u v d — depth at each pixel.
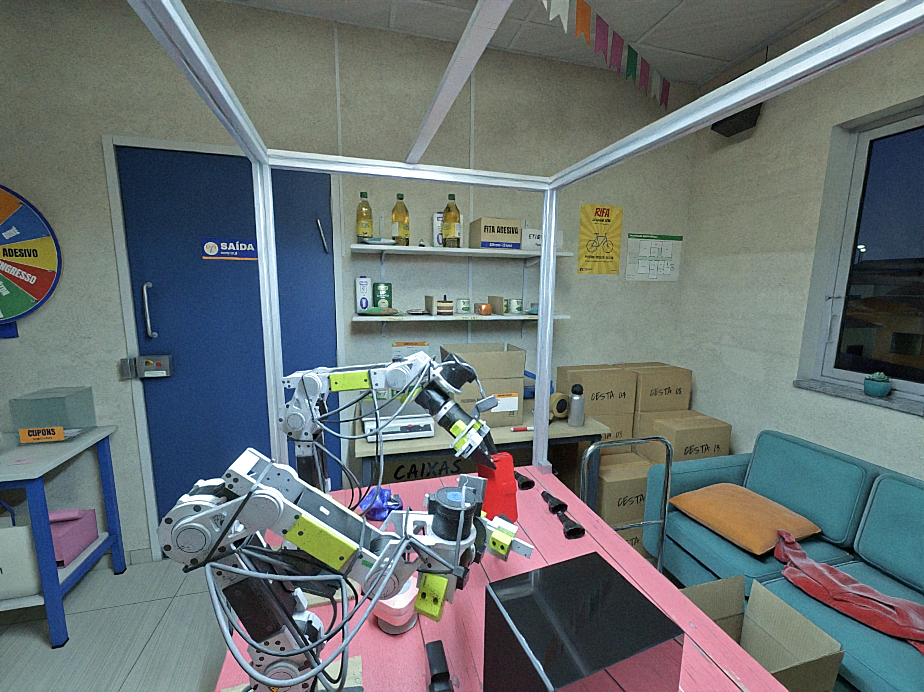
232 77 1.851
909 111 1.639
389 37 1.997
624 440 1.565
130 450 1.975
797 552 1.460
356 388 0.816
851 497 1.550
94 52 1.710
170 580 1.949
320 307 2.107
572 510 1.201
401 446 1.621
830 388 1.829
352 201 2.067
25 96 1.673
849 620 1.236
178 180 1.858
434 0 1.780
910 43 1.550
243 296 2.003
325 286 2.098
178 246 1.897
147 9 0.471
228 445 2.091
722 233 2.371
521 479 1.326
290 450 2.178
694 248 2.572
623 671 0.450
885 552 1.421
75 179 1.758
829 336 1.945
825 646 1.079
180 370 1.979
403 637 0.761
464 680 0.679
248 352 2.048
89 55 1.707
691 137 2.531
